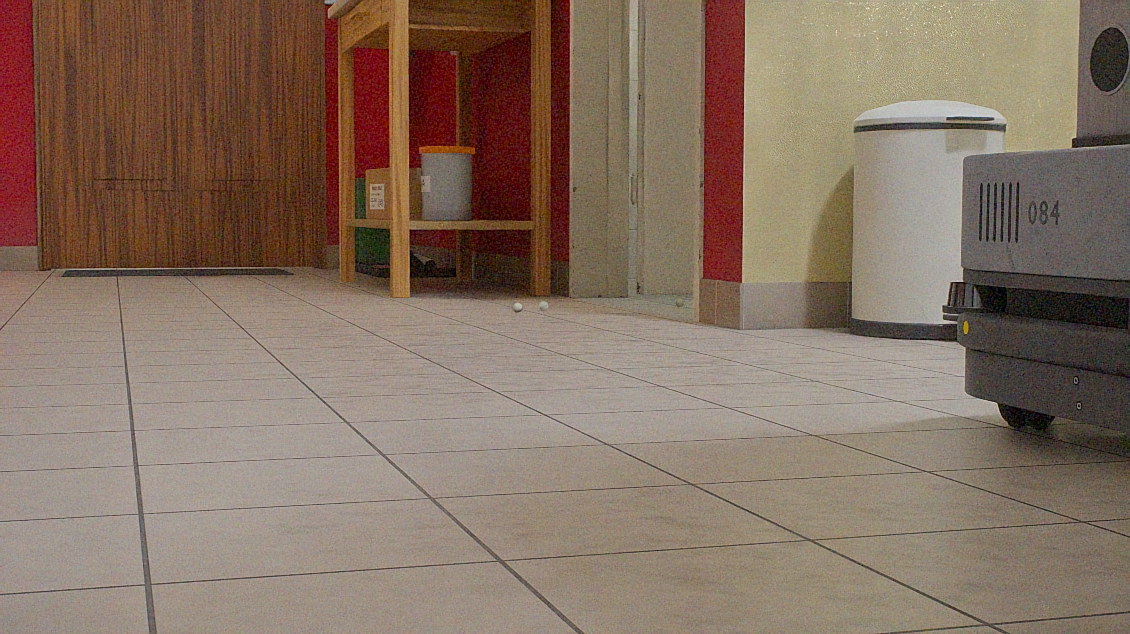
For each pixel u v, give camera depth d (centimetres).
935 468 120.3
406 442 133.0
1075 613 77.0
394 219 350.0
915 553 90.4
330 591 80.9
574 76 349.2
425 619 75.5
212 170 510.4
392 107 348.1
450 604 78.3
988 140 240.5
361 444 131.7
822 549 91.4
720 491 110.2
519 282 398.5
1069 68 275.6
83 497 107.1
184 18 505.0
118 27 498.4
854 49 262.7
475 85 445.3
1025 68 272.9
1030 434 138.9
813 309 263.1
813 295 262.9
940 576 84.7
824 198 263.0
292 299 344.7
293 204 519.8
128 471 117.8
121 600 79.0
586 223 352.5
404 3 347.2
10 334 246.2
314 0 517.2
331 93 523.9
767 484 113.0
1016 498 107.8
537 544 92.5
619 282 354.6
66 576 84.1
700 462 122.8
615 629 73.8
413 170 403.7
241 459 123.6
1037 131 274.5
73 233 499.4
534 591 81.1
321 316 290.0
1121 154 116.2
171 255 509.1
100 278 446.6
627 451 128.4
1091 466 121.5
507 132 410.5
